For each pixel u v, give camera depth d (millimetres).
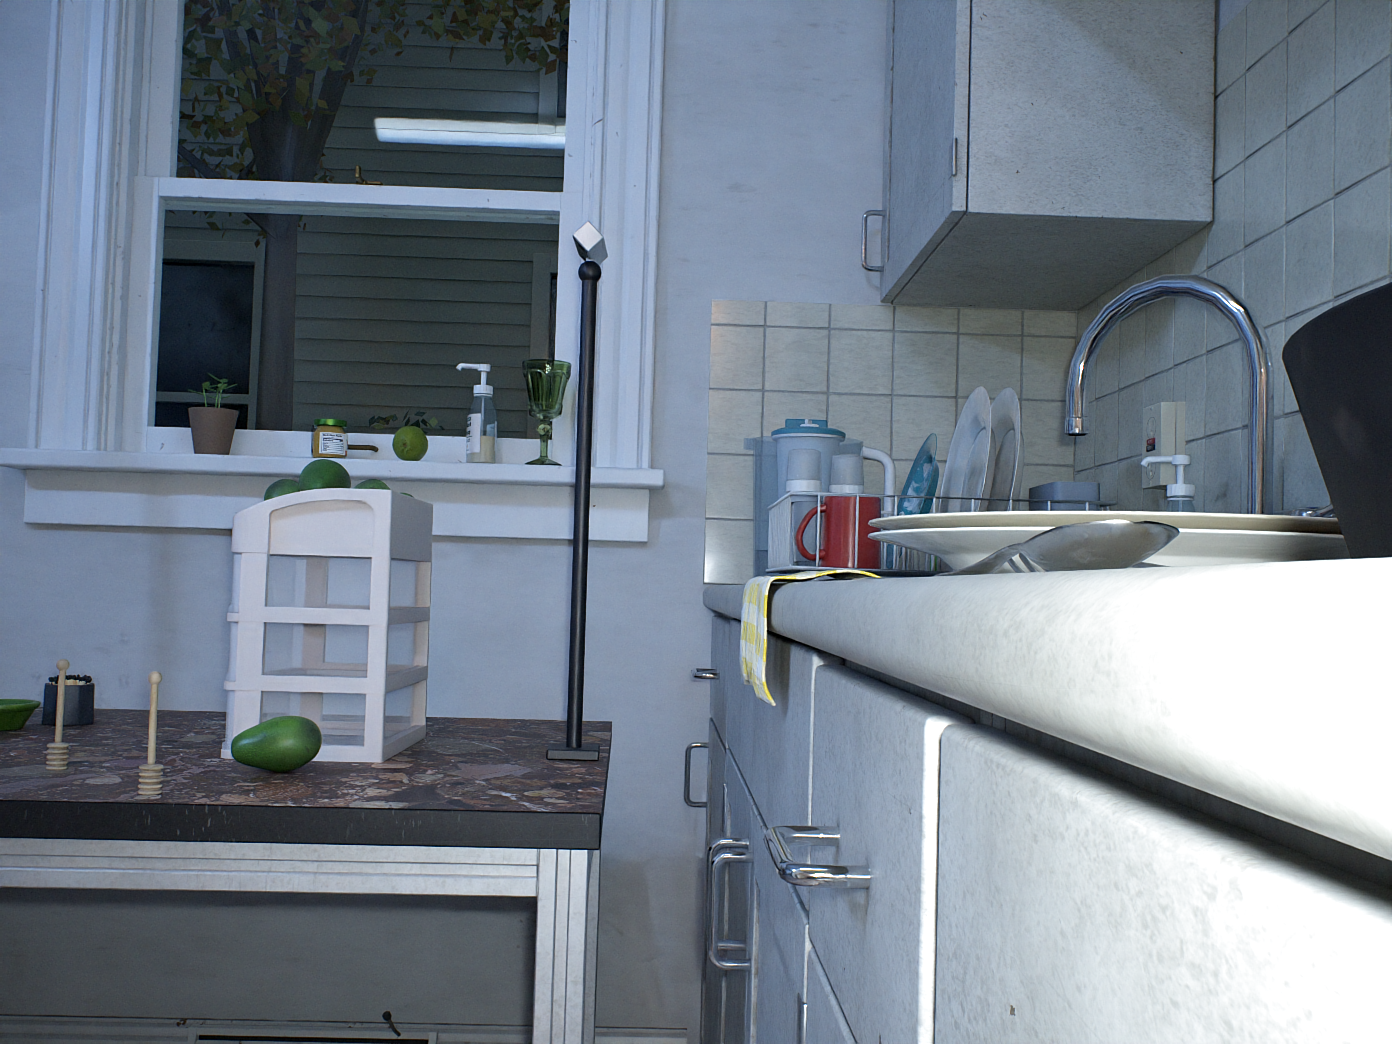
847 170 2333
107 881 1181
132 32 2318
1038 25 1759
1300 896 202
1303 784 171
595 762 1534
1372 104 1372
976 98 1752
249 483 2259
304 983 2242
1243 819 266
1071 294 2196
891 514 2184
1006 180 1748
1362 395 256
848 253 2326
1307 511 1167
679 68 2332
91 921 2237
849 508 1747
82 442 2253
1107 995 281
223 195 2345
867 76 2341
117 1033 2214
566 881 1210
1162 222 1765
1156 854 256
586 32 2426
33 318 2261
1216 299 1315
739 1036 1387
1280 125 1577
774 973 1040
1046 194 1749
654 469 2226
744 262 2320
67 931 2235
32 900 2235
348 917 2249
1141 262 1976
